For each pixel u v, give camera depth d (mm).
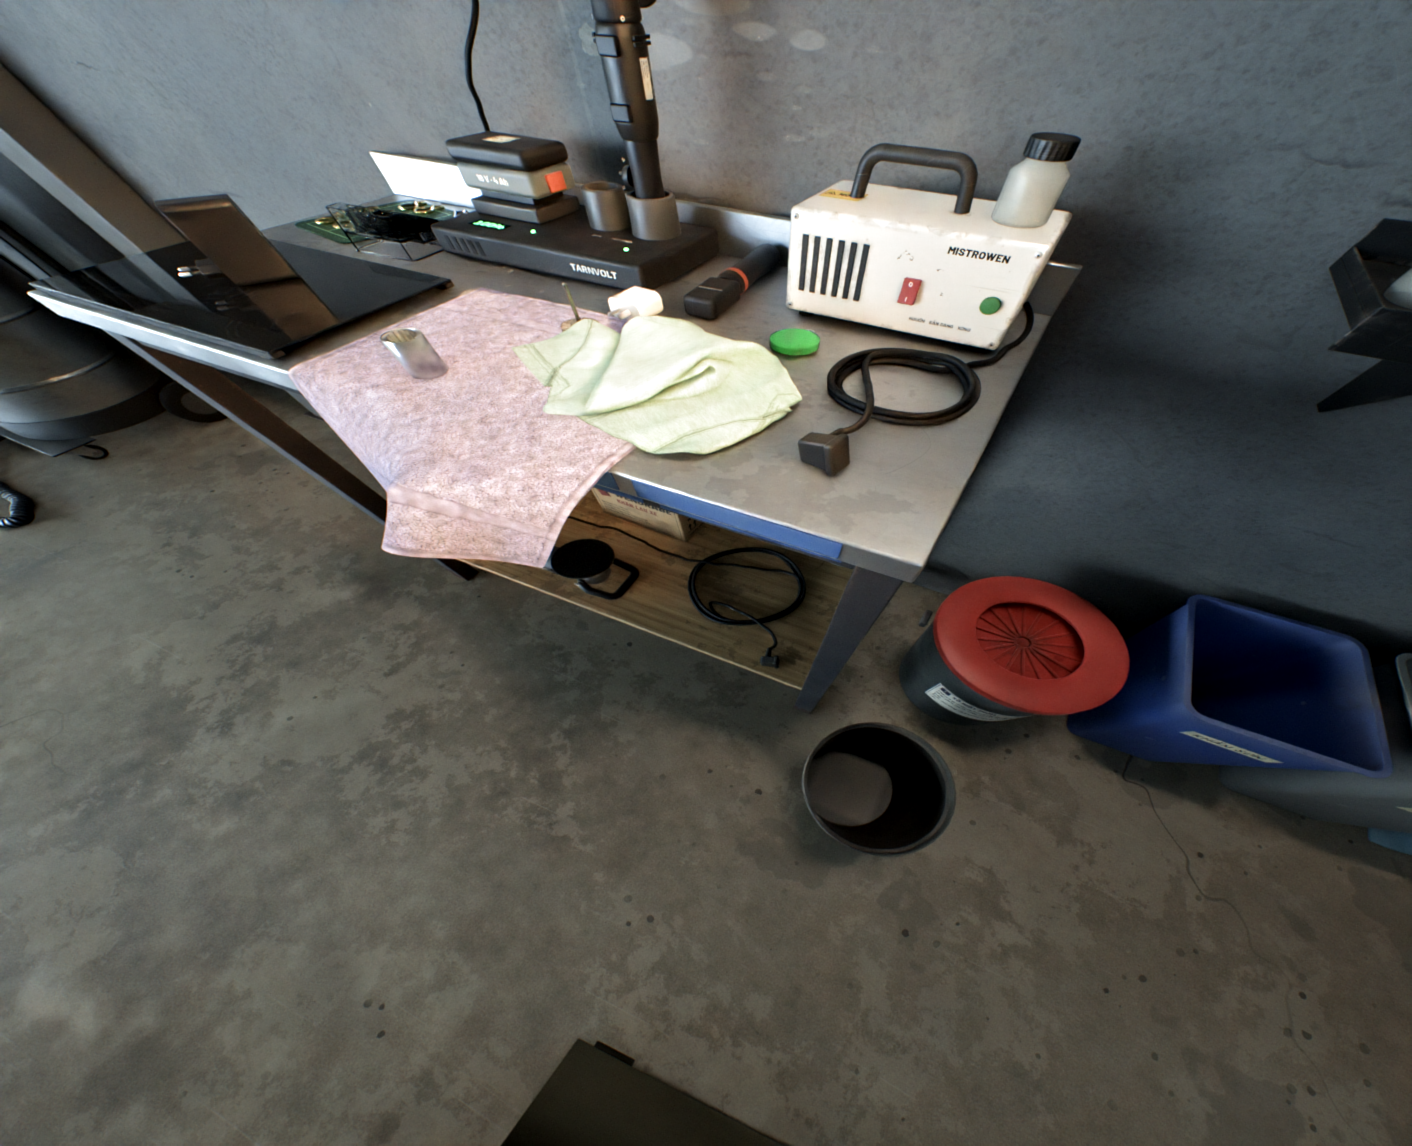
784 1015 752
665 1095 658
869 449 394
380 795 930
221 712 1021
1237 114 393
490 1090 695
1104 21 378
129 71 779
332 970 771
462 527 368
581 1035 732
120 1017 731
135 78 787
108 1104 677
